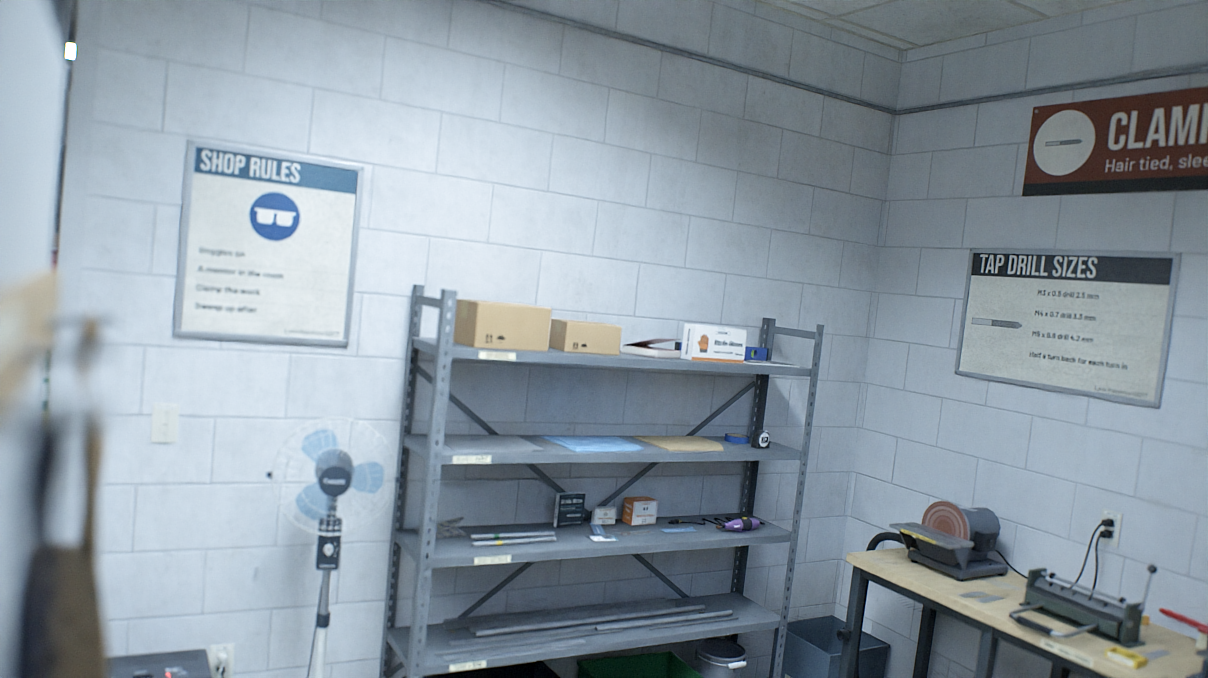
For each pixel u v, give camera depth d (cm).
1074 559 296.9
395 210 276.2
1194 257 268.6
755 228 347.8
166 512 252.0
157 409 247.6
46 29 94.2
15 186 79.2
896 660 360.9
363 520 281.5
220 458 258.0
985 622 264.9
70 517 239.7
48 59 99.4
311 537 273.8
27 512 47.2
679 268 331.9
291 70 256.4
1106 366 291.0
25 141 84.0
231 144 250.5
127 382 243.5
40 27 88.2
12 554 97.7
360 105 267.4
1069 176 306.6
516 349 272.5
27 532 46.9
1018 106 326.8
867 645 369.7
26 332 78.7
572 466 317.9
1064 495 301.8
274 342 262.2
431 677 292.8
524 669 311.7
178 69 241.5
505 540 280.8
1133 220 286.3
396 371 281.9
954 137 351.9
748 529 328.6
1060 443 304.4
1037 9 309.9
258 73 252.0
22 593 108.0
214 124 247.7
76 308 235.3
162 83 239.9
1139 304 282.4
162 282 245.3
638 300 324.3
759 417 355.9
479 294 293.2
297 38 256.2
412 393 283.5
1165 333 274.1
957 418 342.9
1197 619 260.8
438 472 257.6
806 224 360.8
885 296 379.2
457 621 293.8
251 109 252.1
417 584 258.9
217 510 259.0
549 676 304.8
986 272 334.6
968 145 345.8
